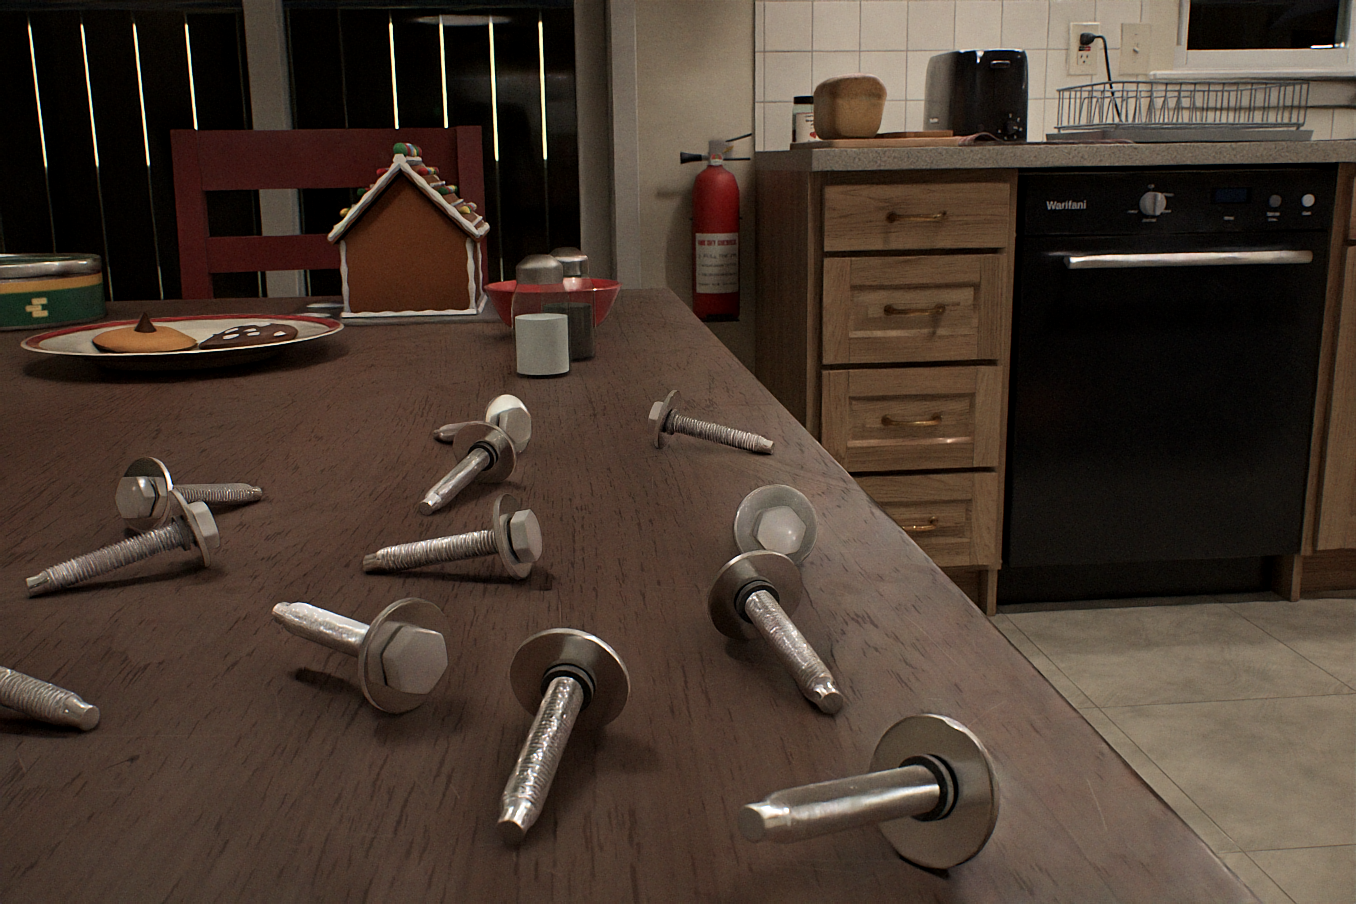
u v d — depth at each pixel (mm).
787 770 319
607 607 438
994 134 2549
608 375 911
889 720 347
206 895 268
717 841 286
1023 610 2585
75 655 402
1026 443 2448
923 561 482
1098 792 306
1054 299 2392
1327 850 1682
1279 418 2485
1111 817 294
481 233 1233
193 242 1758
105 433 739
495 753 331
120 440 719
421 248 1234
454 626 422
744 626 404
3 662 397
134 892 270
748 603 394
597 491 592
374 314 1239
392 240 1230
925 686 368
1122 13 2897
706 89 2857
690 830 291
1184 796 1829
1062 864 275
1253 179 2373
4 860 283
